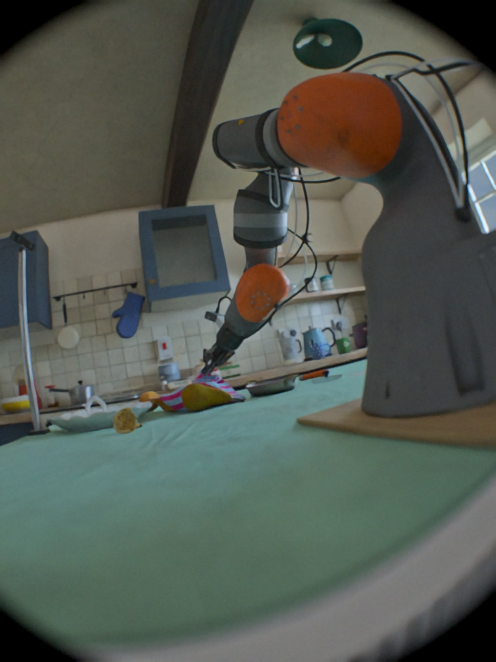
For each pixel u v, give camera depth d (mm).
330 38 833
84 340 1976
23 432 1287
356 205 2501
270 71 1163
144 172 1830
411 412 261
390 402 287
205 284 1941
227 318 882
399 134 295
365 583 86
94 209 2085
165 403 901
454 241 259
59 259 2012
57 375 1891
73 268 2032
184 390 851
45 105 1009
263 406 694
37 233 1724
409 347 277
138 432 619
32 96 917
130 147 1549
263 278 801
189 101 1164
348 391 620
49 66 797
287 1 726
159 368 1967
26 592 84
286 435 370
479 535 82
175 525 170
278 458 282
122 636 67
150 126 1421
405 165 333
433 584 69
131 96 1163
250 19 824
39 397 1700
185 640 68
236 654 61
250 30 889
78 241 2067
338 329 2428
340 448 266
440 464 162
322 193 2561
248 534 147
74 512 197
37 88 885
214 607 87
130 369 2028
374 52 1004
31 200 1697
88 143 1399
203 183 2127
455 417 215
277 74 1187
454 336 253
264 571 108
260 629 73
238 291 851
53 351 1907
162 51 934
